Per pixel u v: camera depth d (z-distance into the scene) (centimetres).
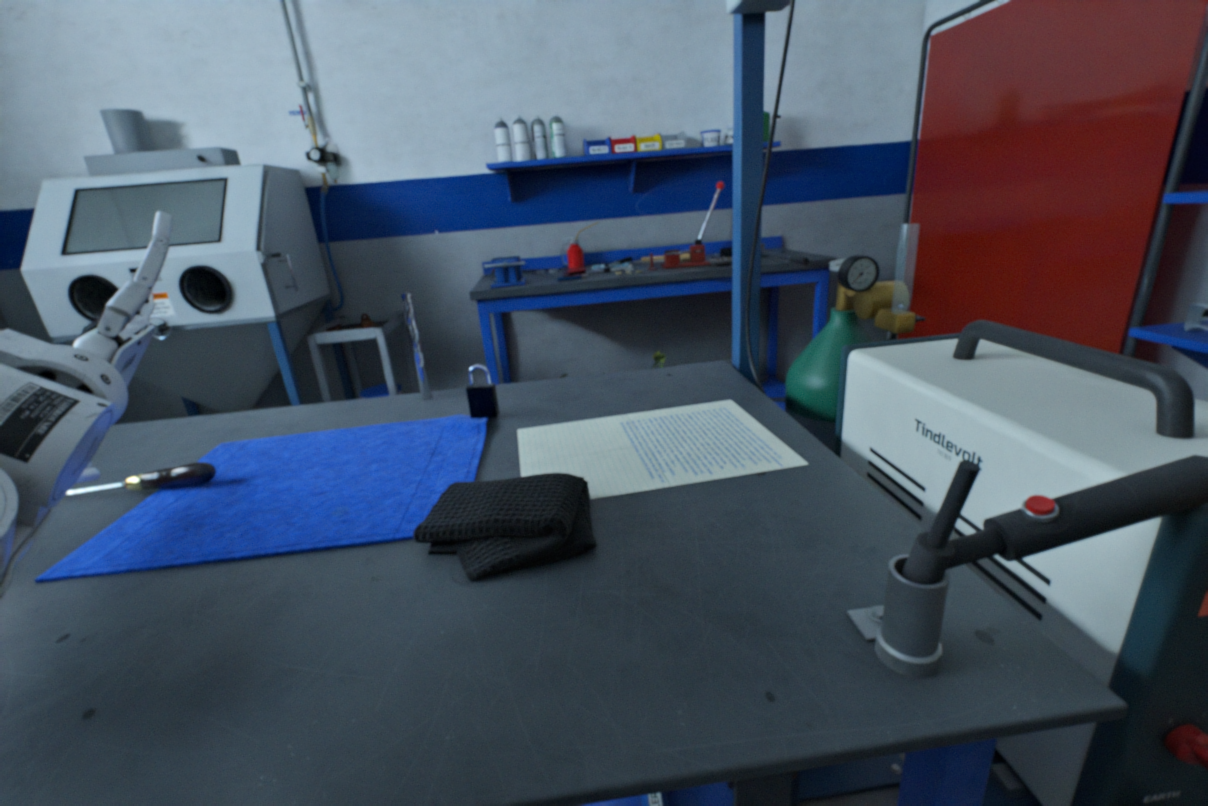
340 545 56.1
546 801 31.0
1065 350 51.9
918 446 60.9
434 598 47.7
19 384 34.1
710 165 264.9
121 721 38.1
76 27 222.0
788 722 34.1
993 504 50.9
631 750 33.2
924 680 36.2
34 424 33.5
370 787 32.3
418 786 32.1
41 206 203.7
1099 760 42.3
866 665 37.7
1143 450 42.2
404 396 102.4
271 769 33.8
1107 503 33.3
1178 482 33.0
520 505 54.1
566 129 253.1
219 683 40.6
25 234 244.7
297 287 217.9
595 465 69.3
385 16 231.5
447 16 233.8
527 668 39.7
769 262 229.0
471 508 55.8
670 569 49.0
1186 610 36.2
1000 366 62.7
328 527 59.5
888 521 53.3
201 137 239.3
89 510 68.6
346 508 63.0
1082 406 50.7
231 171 211.5
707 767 31.8
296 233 231.9
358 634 44.3
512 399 96.0
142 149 225.6
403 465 72.8
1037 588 46.9
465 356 283.9
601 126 254.2
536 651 41.2
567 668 39.4
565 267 271.8
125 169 211.2
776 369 304.5
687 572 48.4
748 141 90.8
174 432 93.4
